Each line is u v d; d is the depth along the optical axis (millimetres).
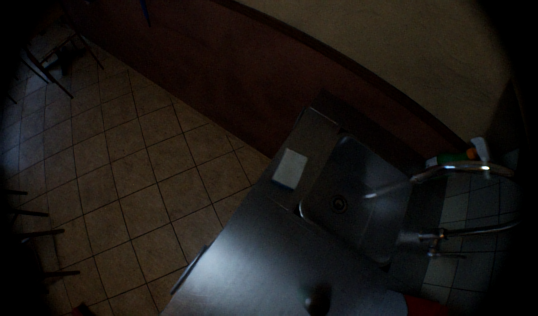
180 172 1386
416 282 454
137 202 1261
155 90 1617
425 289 431
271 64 714
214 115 1383
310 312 330
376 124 639
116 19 1046
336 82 616
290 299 413
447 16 299
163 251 1171
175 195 1318
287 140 568
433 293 400
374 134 621
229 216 1317
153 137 1454
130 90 1587
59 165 1254
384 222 593
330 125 608
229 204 1347
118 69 1661
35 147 1266
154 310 1023
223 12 627
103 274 1047
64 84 1527
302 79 690
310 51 579
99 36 1438
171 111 1559
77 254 1058
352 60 519
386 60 464
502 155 410
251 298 405
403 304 366
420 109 499
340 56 530
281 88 790
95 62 1665
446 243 460
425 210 542
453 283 365
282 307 404
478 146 415
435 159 553
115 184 1283
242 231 460
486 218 378
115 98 1542
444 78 399
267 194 502
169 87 1448
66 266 1012
